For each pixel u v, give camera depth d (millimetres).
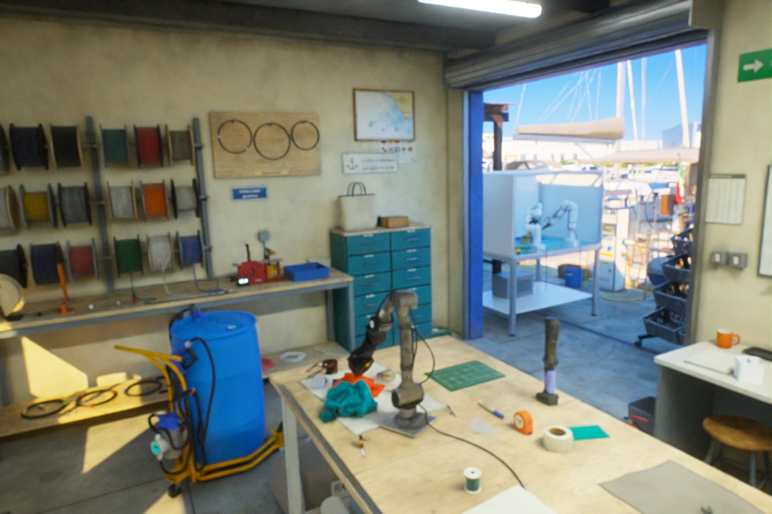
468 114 4868
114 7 3094
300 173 4543
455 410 1935
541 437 1730
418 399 1821
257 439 3127
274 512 2719
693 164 11699
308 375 2297
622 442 1686
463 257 5103
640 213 10895
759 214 2739
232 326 3011
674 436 2889
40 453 3357
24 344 3763
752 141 2732
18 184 3610
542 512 1339
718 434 2498
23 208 3402
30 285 3729
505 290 5876
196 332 2919
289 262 4636
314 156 4582
